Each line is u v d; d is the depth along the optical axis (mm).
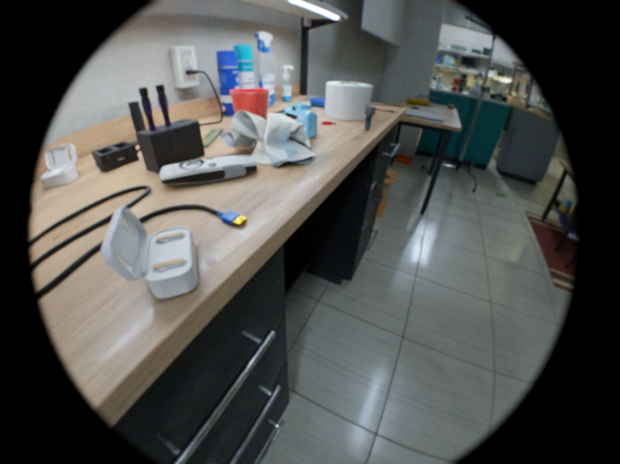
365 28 1373
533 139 2451
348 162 466
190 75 676
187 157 443
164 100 376
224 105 750
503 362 990
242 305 318
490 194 2399
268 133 429
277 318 452
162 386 218
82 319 175
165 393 224
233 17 765
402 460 717
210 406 316
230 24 767
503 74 3916
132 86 570
